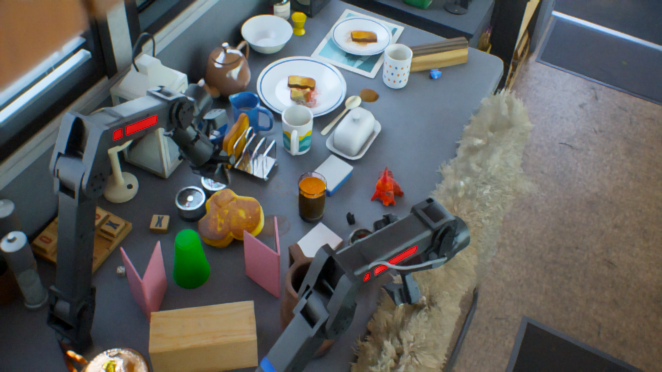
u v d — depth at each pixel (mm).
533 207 2723
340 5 2233
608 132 3079
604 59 3469
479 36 2617
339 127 1725
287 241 1536
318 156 1733
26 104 1362
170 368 1264
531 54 3464
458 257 1446
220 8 1902
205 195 1600
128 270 1334
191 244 1376
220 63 1781
